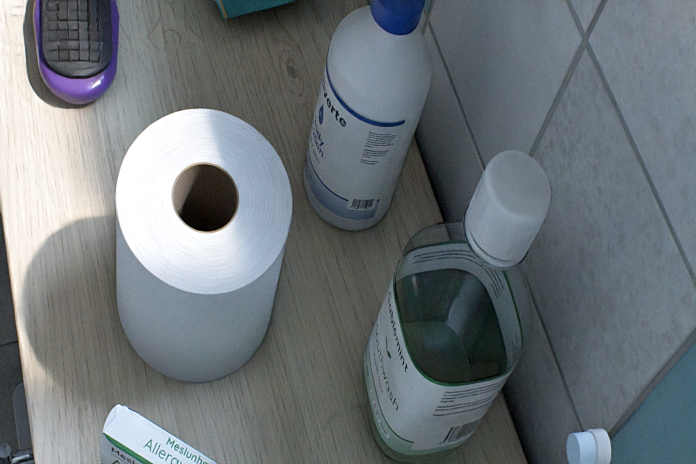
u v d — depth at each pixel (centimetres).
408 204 74.0
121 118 72.3
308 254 70.2
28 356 62.5
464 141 71.2
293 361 66.2
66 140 70.4
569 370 61.5
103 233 67.6
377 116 62.1
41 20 72.7
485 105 67.4
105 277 66.2
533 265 64.1
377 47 61.0
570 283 60.0
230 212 61.8
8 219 66.6
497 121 66.1
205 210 63.5
